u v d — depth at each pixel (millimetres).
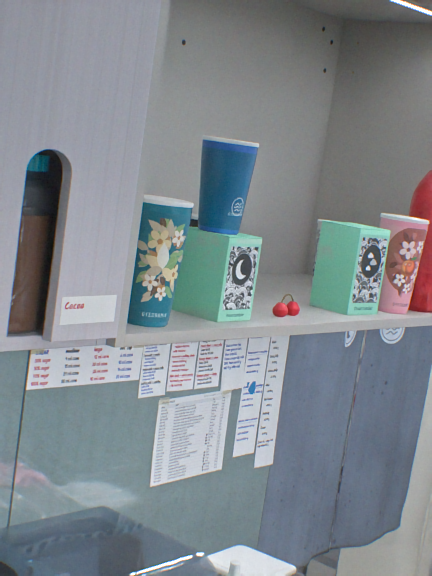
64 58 1329
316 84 2450
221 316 1719
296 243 2513
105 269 1451
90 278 1434
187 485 2405
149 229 1557
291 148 2429
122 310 1496
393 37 2397
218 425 2443
